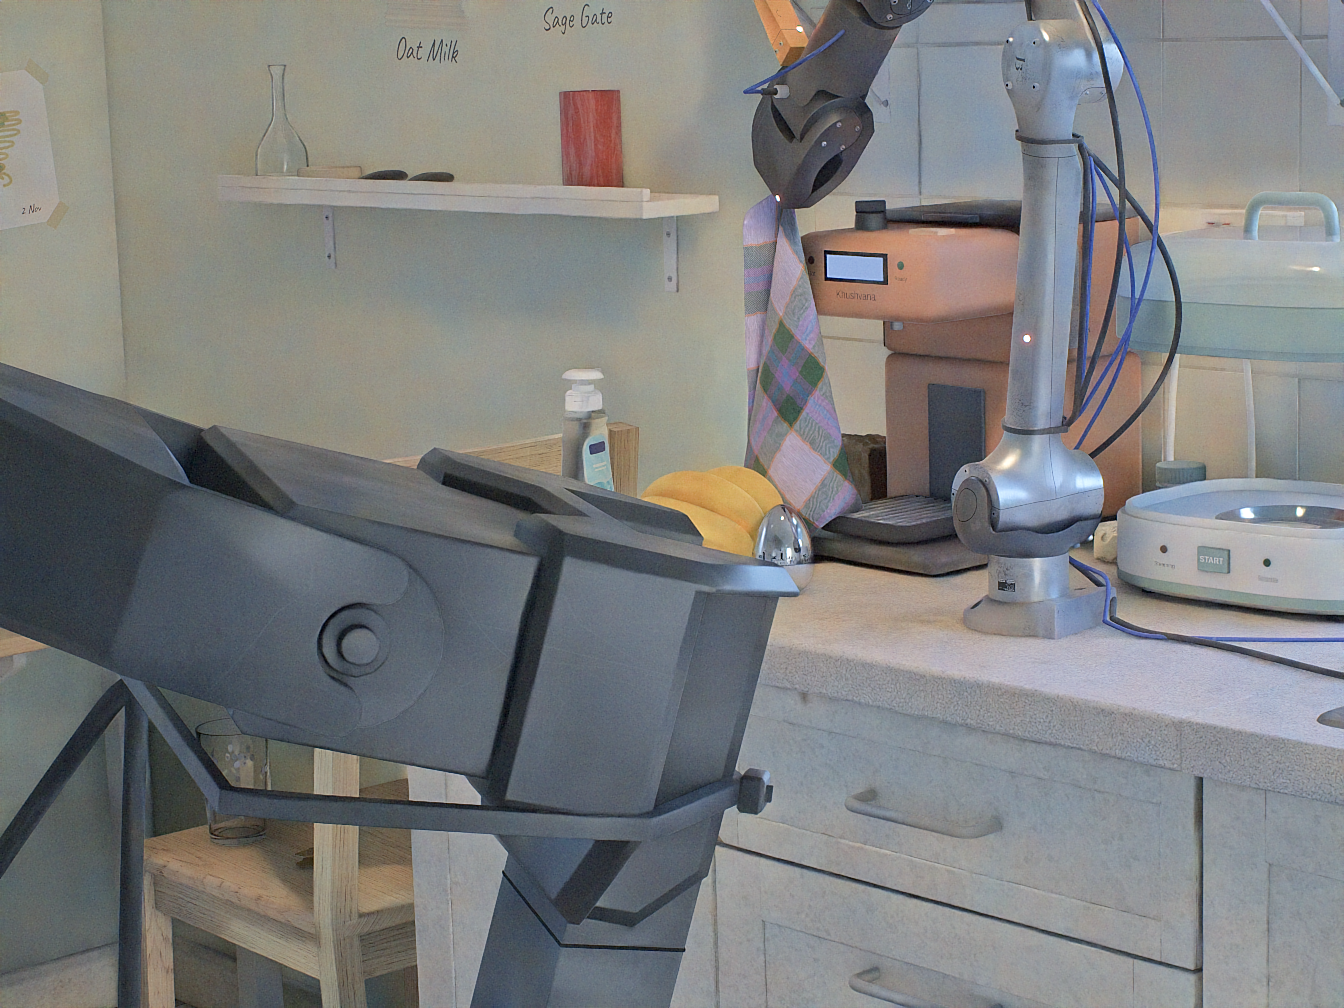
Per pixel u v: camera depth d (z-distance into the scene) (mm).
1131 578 2390
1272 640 2205
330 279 3660
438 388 3526
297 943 3097
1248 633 2244
